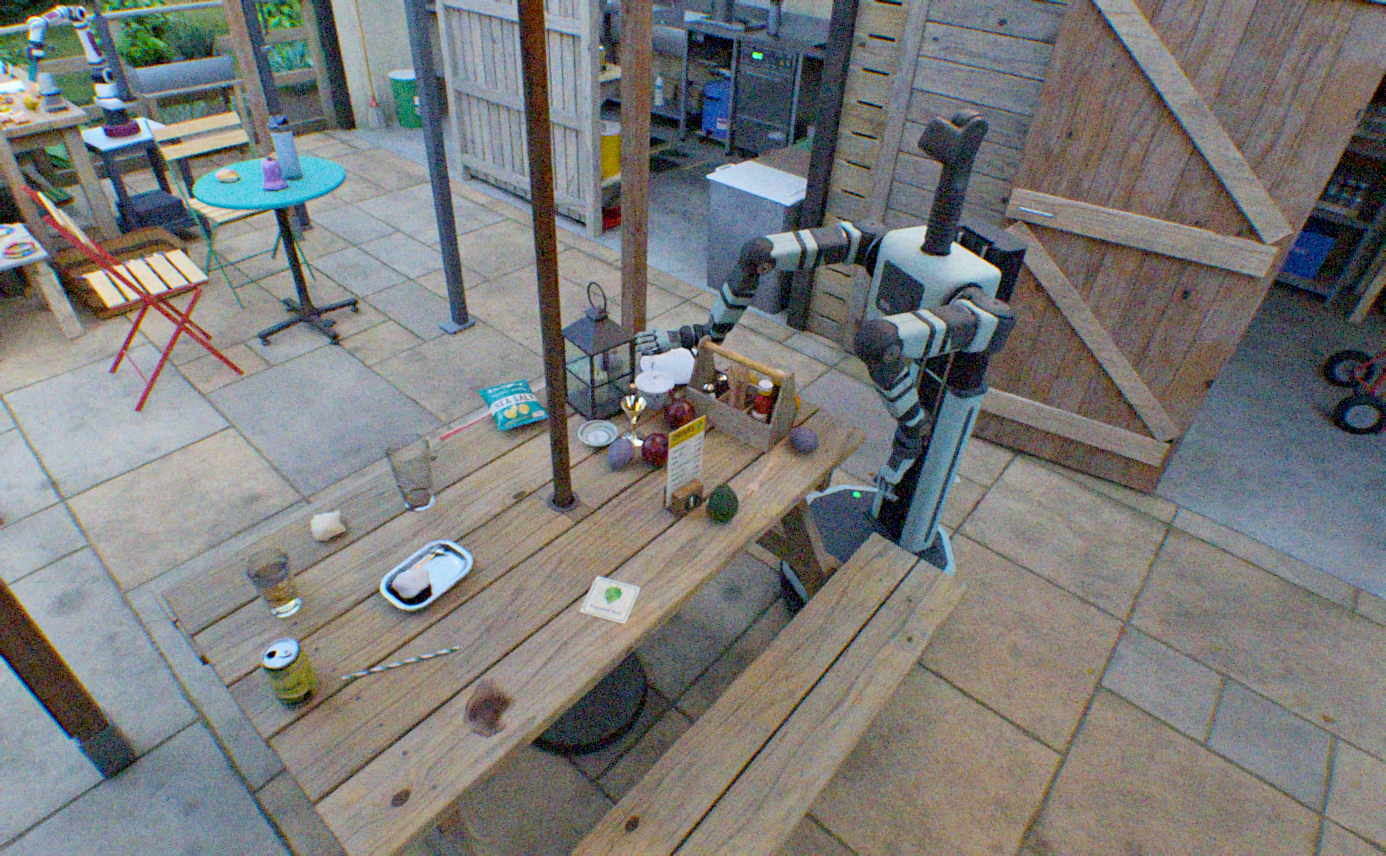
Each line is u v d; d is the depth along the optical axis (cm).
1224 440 318.7
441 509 158.8
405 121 602.3
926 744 200.1
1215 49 207.2
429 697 123.5
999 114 266.2
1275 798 191.6
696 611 232.0
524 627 135.9
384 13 577.2
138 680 201.2
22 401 295.9
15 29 417.8
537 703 123.8
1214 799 190.9
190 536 244.2
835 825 181.5
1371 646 233.2
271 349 335.8
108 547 238.1
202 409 298.3
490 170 489.7
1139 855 178.8
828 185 329.6
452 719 120.6
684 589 145.1
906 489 214.3
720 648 221.6
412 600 138.7
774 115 540.6
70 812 171.7
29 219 338.8
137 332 341.5
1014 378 287.9
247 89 375.0
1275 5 195.8
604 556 150.8
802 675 165.2
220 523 249.6
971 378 185.2
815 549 192.3
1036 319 272.0
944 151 147.6
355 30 566.0
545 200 120.2
